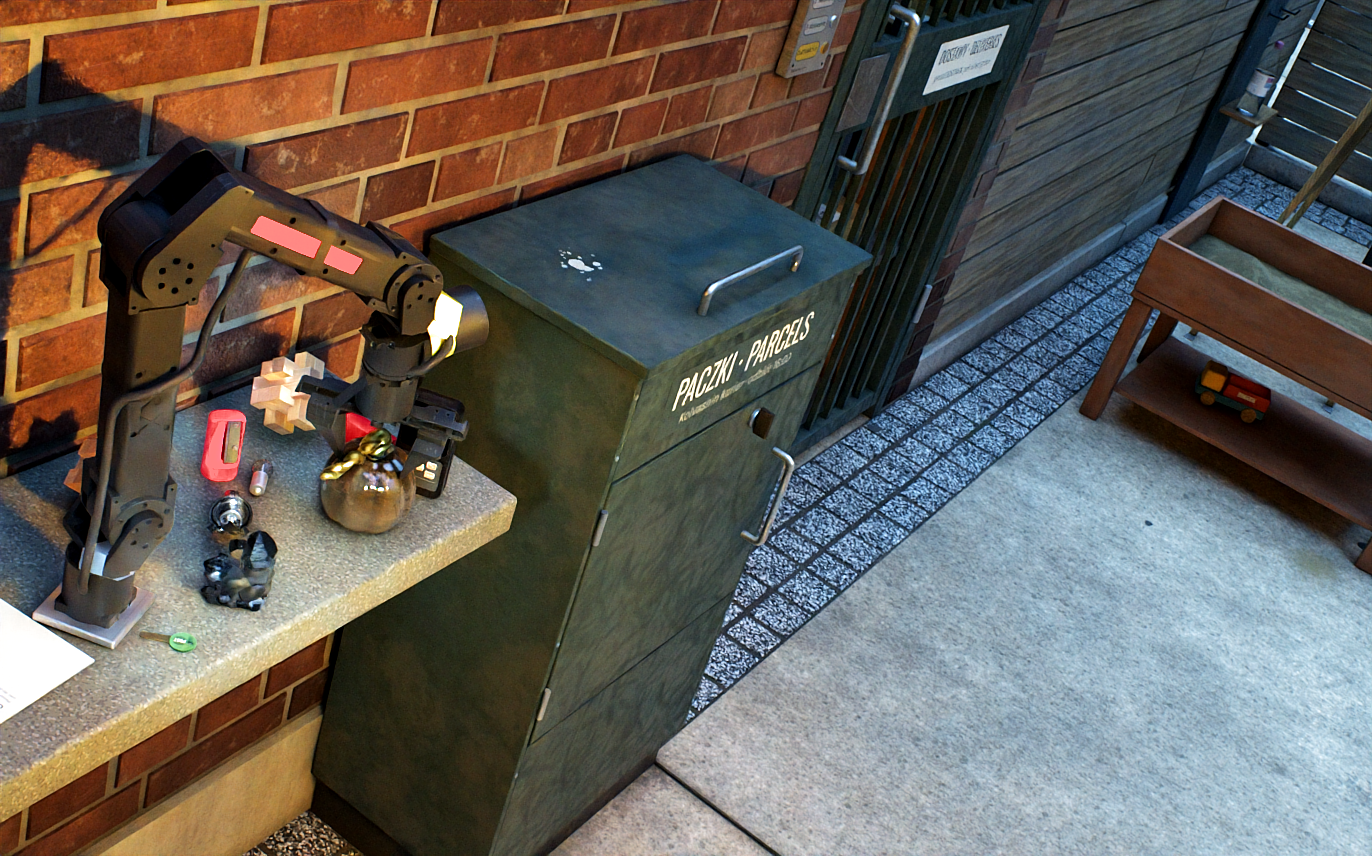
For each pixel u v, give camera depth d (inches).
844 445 156.08
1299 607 155.14
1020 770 122.17
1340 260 178.70
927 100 128.43
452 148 77.04
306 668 90.77
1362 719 141.75
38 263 58.71
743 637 125.95
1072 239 199.98
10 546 59.32
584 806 99.99
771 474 97.17
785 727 118.53
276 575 62.20
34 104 54.91
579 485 77.60
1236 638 147.07
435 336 59.34
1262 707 138.81
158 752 82.23
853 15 108.11
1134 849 118.28
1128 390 174.84
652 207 87.84
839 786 114.81
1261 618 151.34
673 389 77.55
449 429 62.34
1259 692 140.64
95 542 54.28
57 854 79.25
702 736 115.09
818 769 115.69
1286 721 138.06
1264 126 273.97
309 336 74.77
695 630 100.68
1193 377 182.91
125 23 56.43
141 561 55.74
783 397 91.72
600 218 84.71
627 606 87.64
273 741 91.26
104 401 53.36
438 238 77.52
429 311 58.00
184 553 61.75
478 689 85.96
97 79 56.48
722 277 82.94
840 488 148.92
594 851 102.97
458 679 86.60
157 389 51.87
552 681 83.85
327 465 65.28
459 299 60.32
